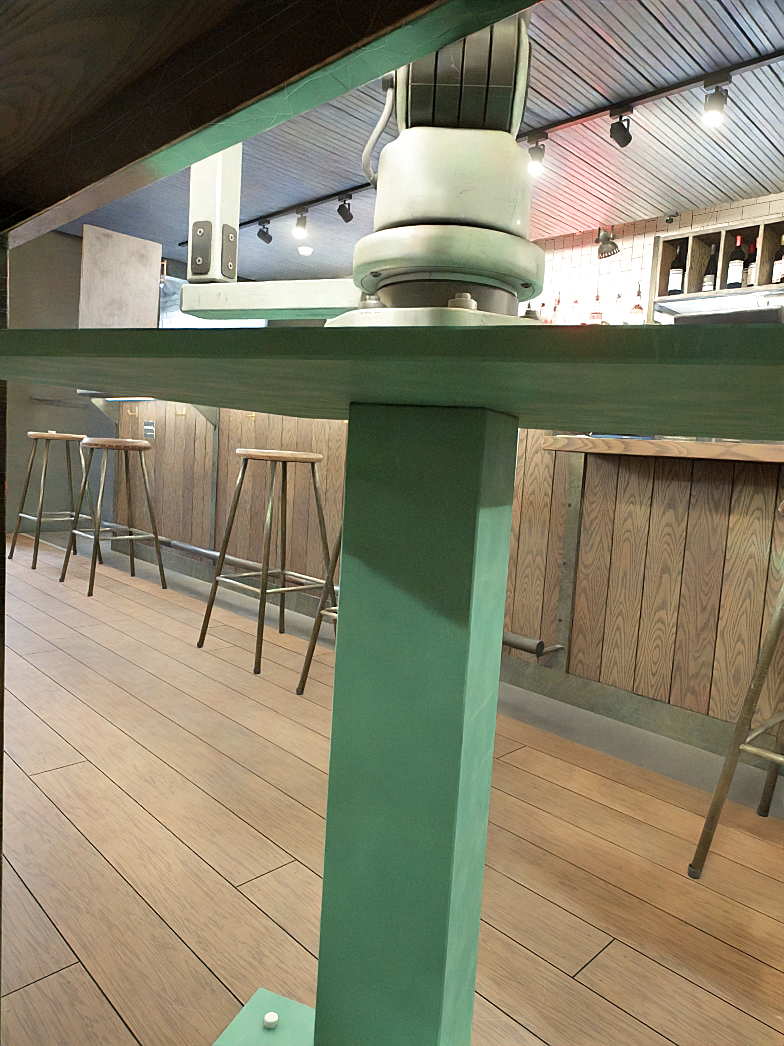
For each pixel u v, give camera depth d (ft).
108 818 4.797
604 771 6.012
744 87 8.804
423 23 0.729
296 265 19.065
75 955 3.540
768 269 12.740
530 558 7.918
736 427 1.661
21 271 16.648
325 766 5.777
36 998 3.248
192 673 7.837
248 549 11.863
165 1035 3.093
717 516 6.477
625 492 7.103
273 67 0.886
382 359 0.818
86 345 0.979
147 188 13.823
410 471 1.580
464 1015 1.861
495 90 1.525
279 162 12.108
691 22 7.585
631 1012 3.387
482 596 1.622
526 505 7.939
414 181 1.525
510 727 6.854
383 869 1.670
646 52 8.189
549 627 7.763
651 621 6.943
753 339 0.669
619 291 14.445
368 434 1.613
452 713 1.579
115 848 4.457
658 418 1.517
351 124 10.492
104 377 1.343
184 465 13.301
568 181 12.132
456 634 1.563
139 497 14.641
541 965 3.663
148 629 9.485
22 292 16.712
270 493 8.146
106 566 13.711
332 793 1.709
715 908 4.230
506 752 6.271
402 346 0.803
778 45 7.896
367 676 1.653
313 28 0.830
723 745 6.475
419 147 1.555
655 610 6.912
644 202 12.874
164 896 4.024
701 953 3.831
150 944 3.638
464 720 1.577
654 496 6.892
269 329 0.869
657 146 10.584
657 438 7.883
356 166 12.057
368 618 1.643
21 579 12.075
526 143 10.759
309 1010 3.224
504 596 1.834
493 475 1.611
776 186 11.807
